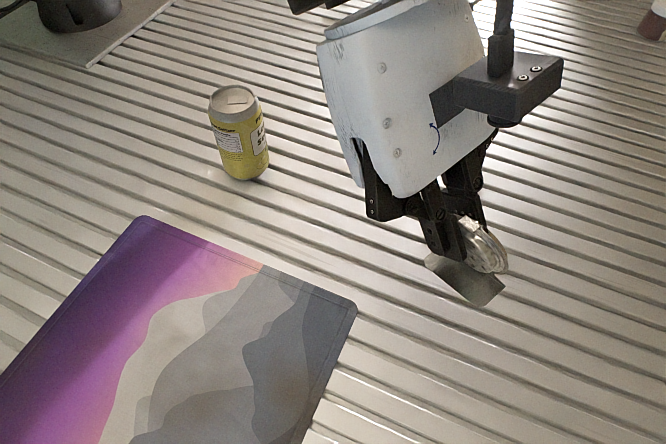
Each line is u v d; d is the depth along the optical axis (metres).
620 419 0.401
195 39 0.765
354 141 0.254
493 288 0.303
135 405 0.400
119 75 0.700
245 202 0.547
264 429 0.390
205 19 0.806
